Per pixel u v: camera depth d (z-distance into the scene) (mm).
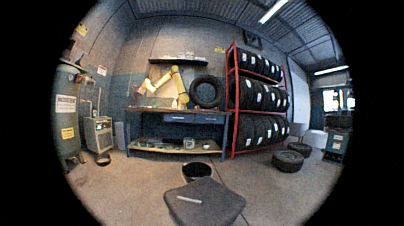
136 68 1685
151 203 446
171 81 1836
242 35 2203
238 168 1141
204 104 1515
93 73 893
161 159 1290
